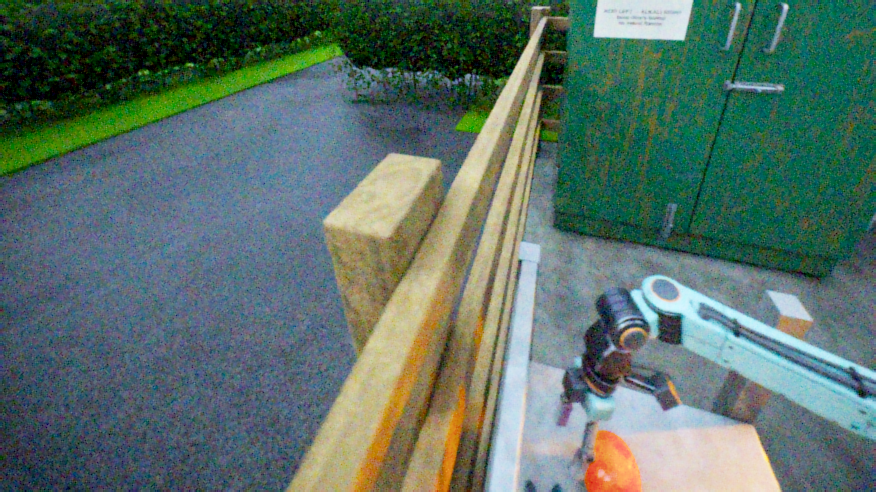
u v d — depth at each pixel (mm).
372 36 3384
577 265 1575
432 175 352
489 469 925
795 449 960
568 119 1488
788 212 1382
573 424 494
